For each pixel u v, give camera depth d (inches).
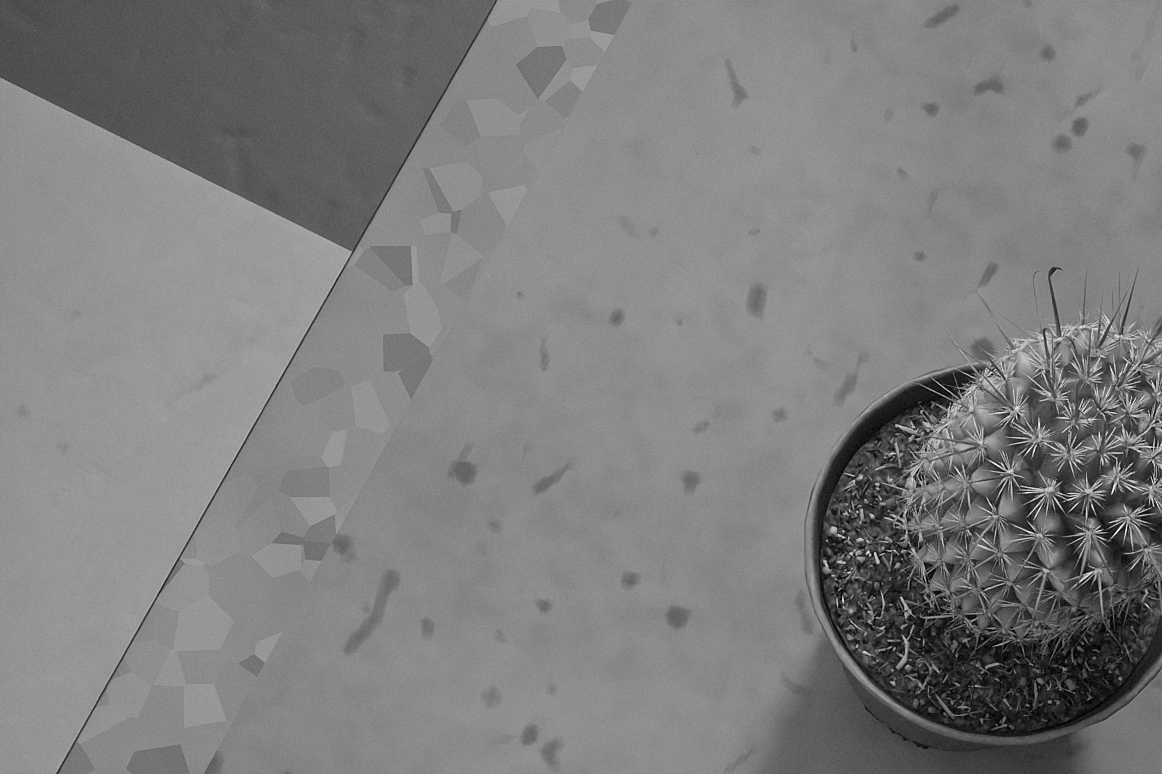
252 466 17.69
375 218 18.11
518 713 17.31
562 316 17.96
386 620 17.45
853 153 18.27
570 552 17.57
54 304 17.92
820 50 18.45
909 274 18.06
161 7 18.44
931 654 15.65
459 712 17.31
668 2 18.52
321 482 17.67
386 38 18.41
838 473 15.91
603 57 18.42
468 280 18.01
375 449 17.72
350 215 18.09
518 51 18.42
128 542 17.53
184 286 17.96
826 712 17.34
